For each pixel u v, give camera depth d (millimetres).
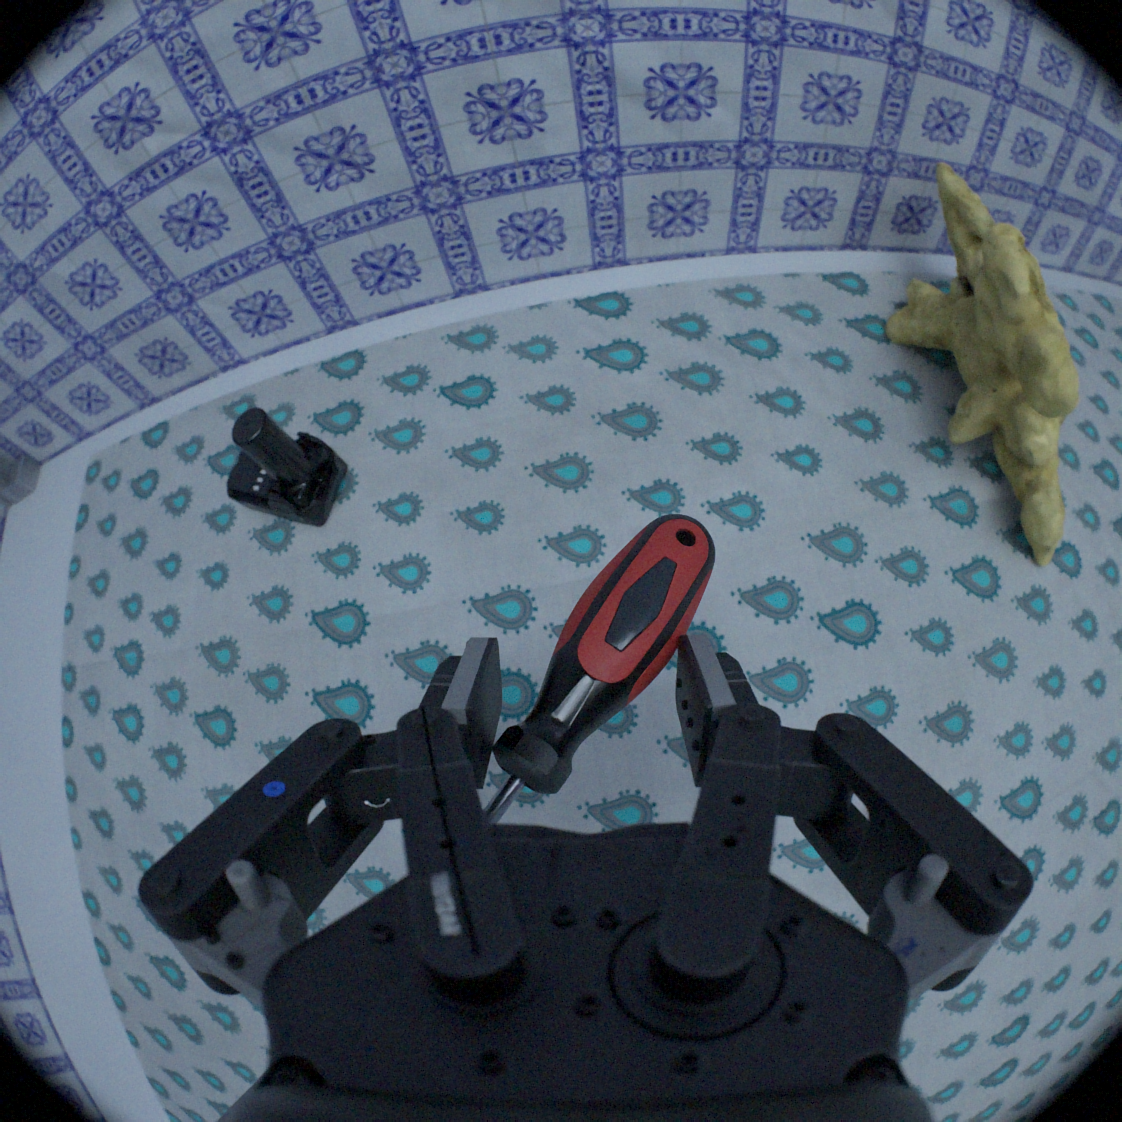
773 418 373
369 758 104
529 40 231
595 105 285
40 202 202
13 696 378
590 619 143
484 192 346
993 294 234
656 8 211
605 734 320
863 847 82
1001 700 290
